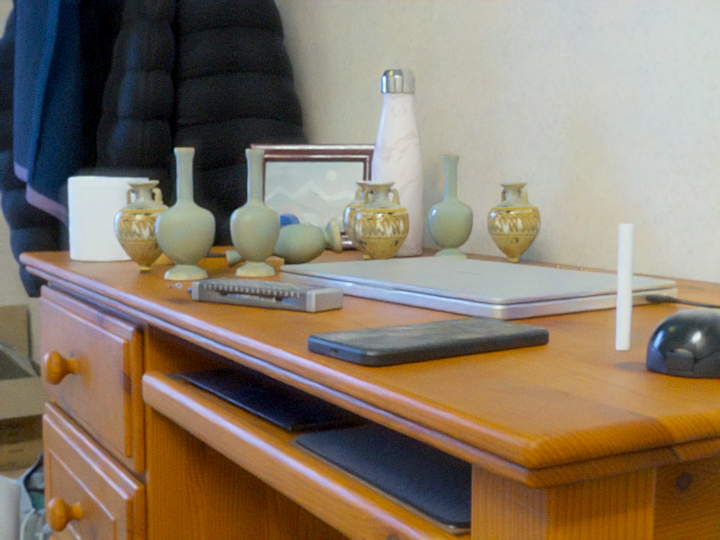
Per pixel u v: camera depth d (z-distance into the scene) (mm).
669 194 1124
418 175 1329
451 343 601
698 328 545
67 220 1747
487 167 1419
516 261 1236
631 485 479
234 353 723
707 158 1075
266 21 1717
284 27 1982
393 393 516
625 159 1181
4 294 3224
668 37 1115
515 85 1355
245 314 786
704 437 472
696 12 1079
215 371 988
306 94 1910
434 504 601
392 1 1622
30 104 1686
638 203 1166
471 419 458
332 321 751
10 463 2881
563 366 578
